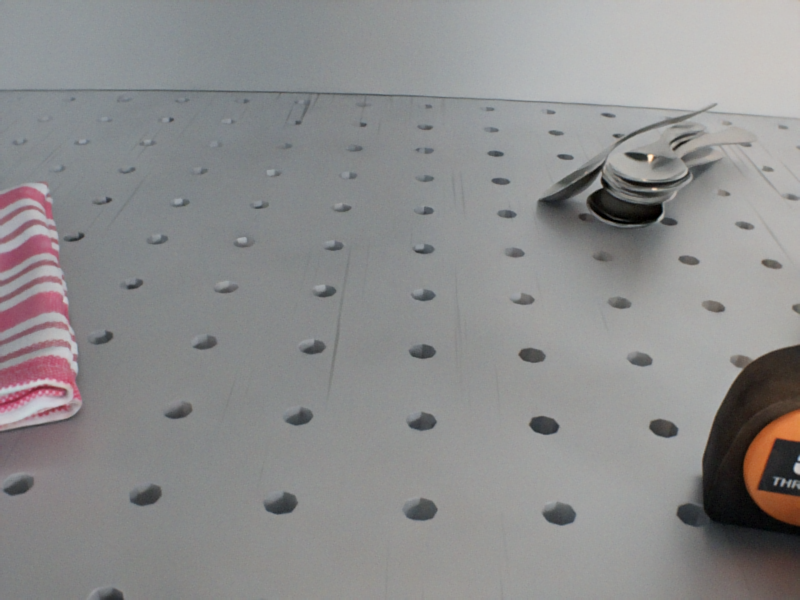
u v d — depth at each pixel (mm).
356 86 711
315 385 366
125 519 294
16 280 404
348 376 372
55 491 304
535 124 664
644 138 647
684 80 699
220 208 515
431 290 438
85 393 355
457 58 697
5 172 559
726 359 391
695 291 445
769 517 291
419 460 327
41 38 694
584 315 421
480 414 352
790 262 478
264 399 357
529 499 310
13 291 396
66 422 338
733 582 276
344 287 438
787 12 665
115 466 317
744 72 693
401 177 563
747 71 692
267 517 298
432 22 682
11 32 691
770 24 671
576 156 607
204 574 274
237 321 408
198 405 351
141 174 558
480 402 359
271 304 422
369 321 411
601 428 346
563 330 409
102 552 280
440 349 392
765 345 402
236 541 288
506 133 643
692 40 681
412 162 587
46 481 308
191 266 453
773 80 695
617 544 291
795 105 705
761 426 273
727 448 283
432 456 329
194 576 273
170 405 353
